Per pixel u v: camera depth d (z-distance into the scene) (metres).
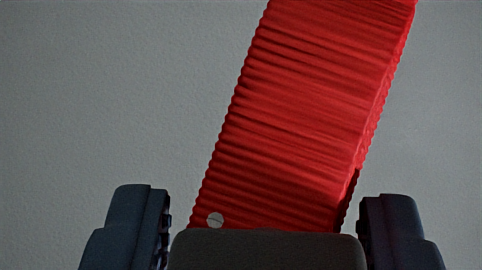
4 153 0.302
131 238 0.202
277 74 0.203
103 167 0.310
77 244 0.313
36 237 0.309
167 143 0.314
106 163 0.310
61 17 0.299
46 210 0.308
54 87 0.302
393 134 0.332
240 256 0.145
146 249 0.201
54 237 0.311
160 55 0.308
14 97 0.300
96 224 0.313
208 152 0.318
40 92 0.301
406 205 0.220
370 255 0.207
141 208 0.214
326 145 0.203
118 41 0.304
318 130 0.203
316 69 0.202
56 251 0.312
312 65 0.202
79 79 0.304
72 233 0.312
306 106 0.203
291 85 0.203
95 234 0.205
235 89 0.204
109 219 0.212
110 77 0.306
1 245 0.307
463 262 0.347
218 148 0.205
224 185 0.206
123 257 0.195
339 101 0.202
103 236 0.203
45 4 0.297
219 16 0.310
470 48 0.333
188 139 0.315
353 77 0.202
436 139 0.336
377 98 0.205
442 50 0.331
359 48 0.202
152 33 0.306
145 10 0.305
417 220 0.215
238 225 0.206
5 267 0.309
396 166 0.334
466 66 0.334
